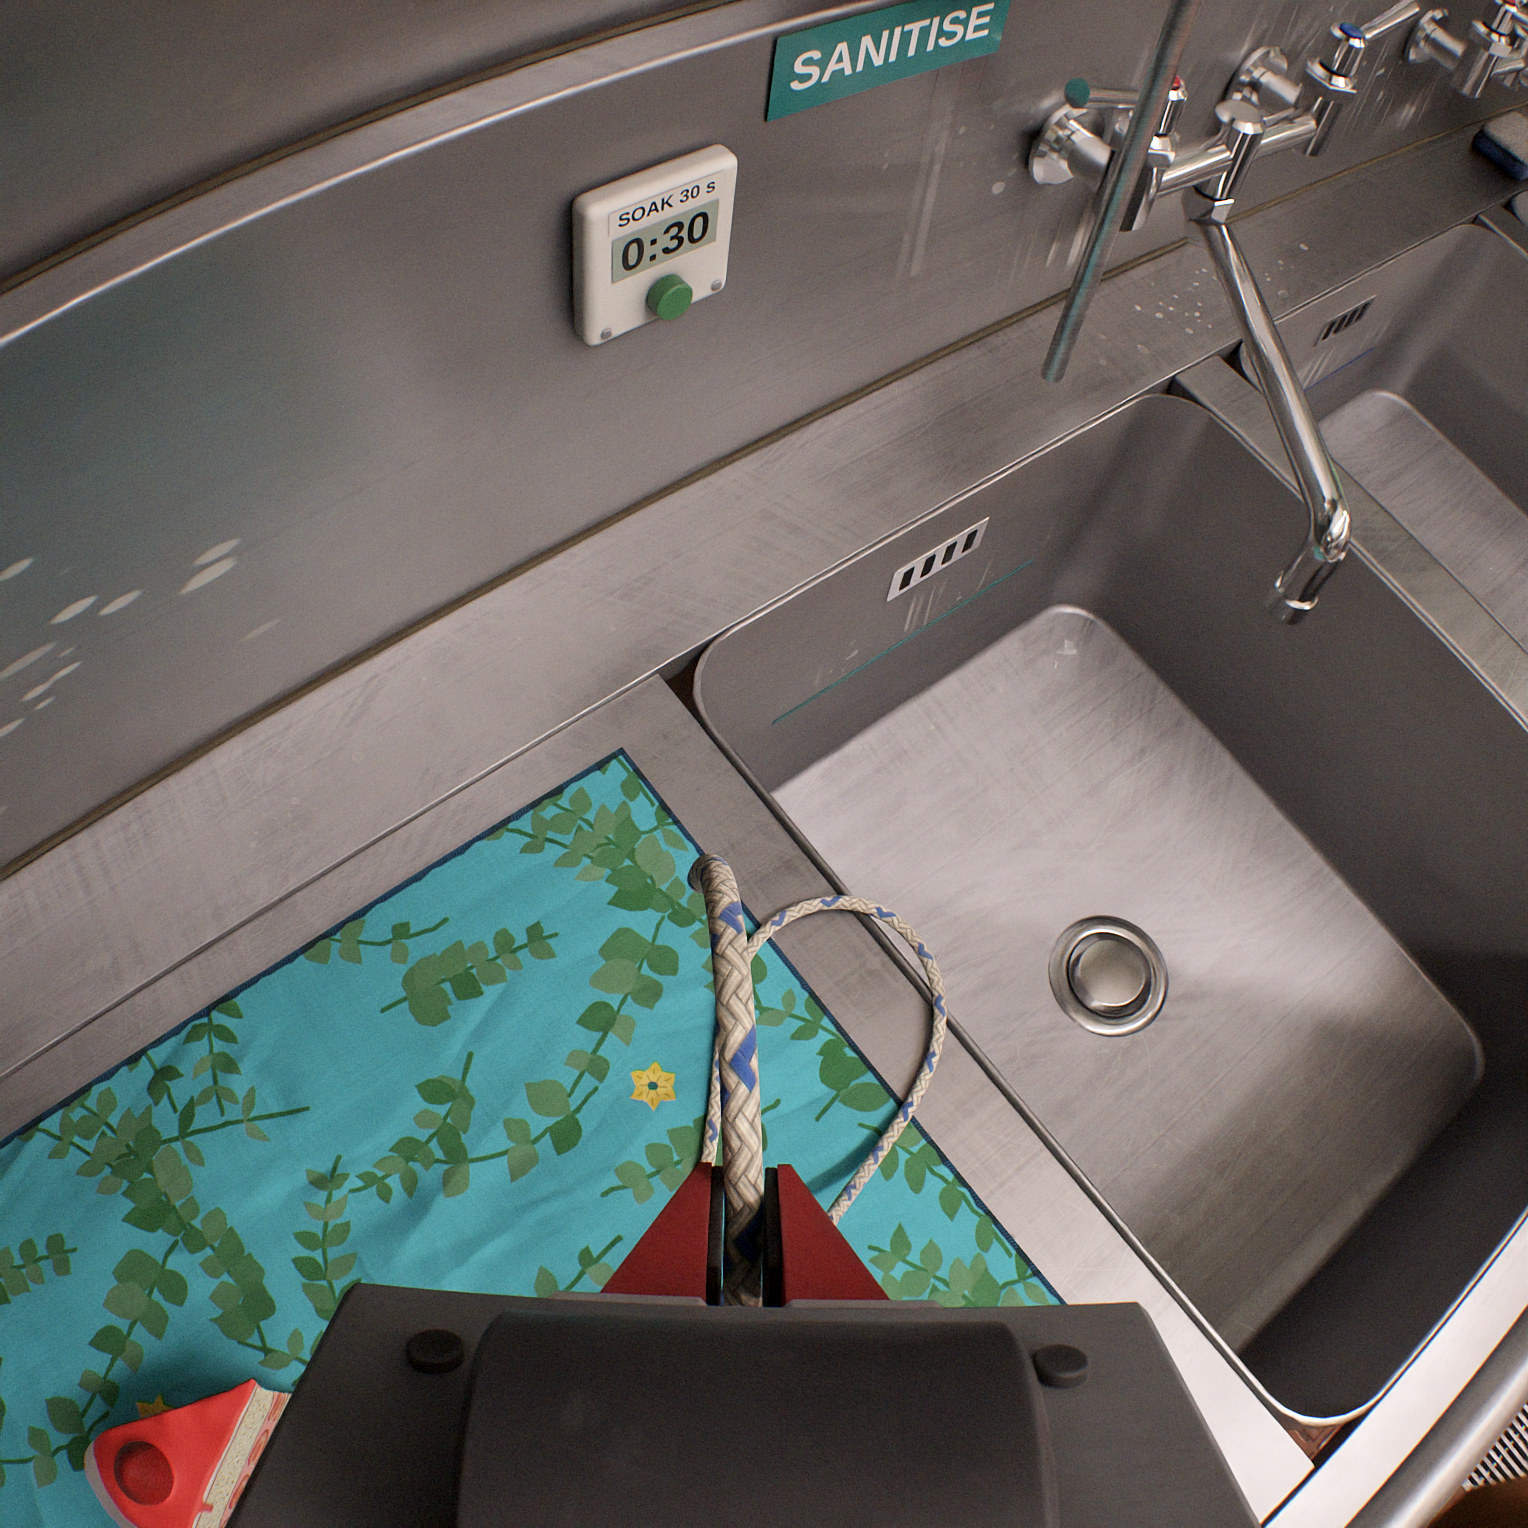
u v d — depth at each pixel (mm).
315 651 621
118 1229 497
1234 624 897
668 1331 102
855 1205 548
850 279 680
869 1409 92
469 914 592
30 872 569
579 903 601
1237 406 819
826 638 773
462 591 668
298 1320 493
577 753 642
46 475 425
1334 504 573
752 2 504
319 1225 514
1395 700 803
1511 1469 1287
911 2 530
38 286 382
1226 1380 526
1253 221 931
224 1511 420
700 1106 561
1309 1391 597
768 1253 177
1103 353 826
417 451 563
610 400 628
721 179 526
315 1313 495
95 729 546
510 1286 513
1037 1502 86
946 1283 535
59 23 321
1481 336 1068
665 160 521
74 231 390
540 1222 528
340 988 566
